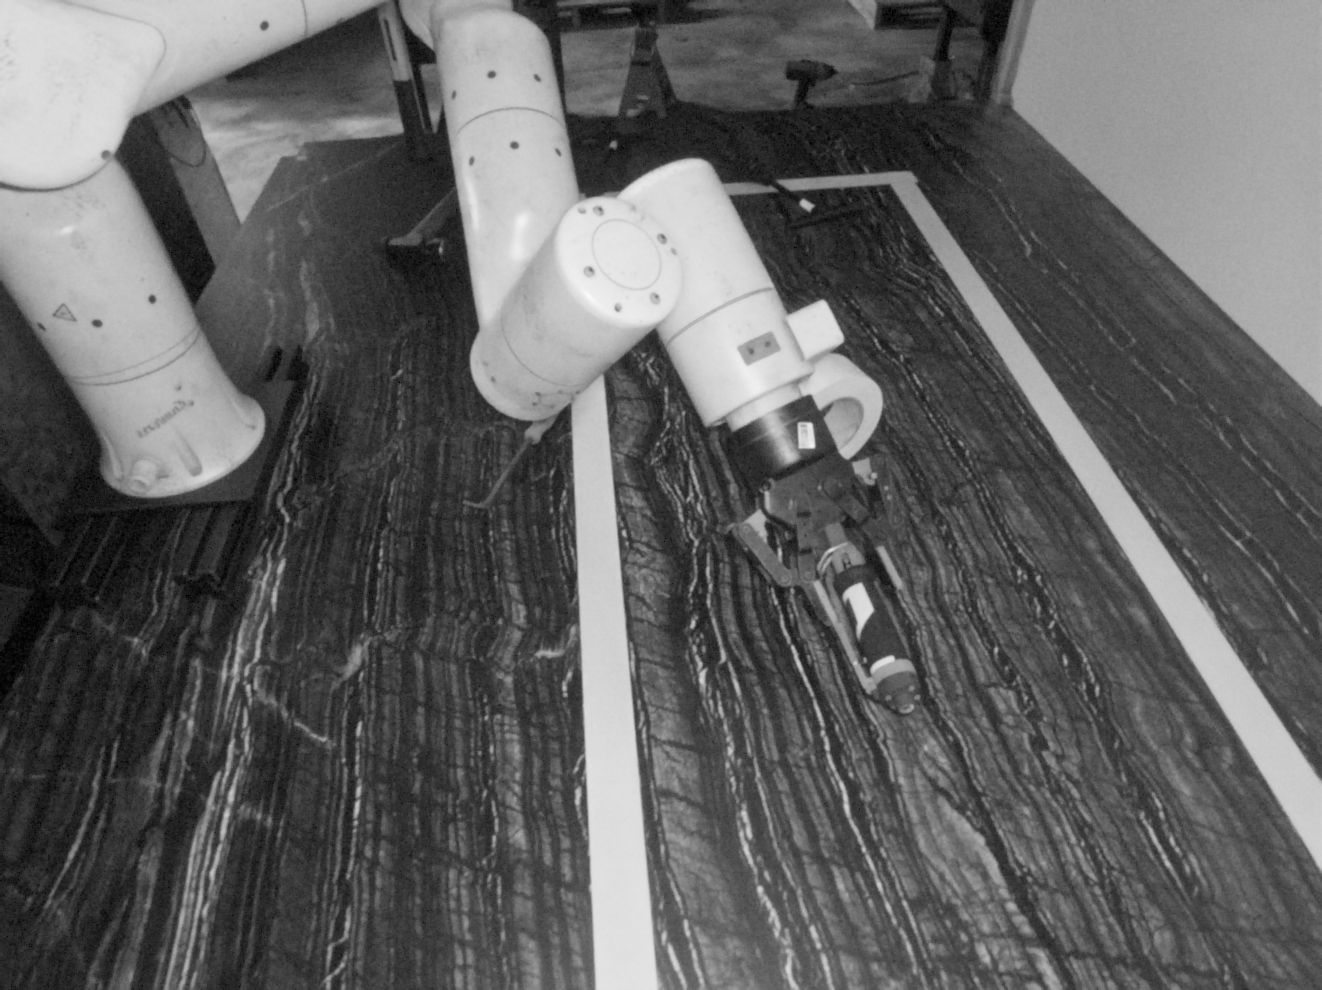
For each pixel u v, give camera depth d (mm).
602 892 561
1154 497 804
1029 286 1079
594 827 593
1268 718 633
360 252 1201
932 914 543
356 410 941
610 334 582
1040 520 788
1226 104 989
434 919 552
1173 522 780
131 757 642
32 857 588
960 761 619
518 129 683
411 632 720
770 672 679
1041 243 1157
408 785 620
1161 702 647
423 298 1105
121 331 687
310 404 951
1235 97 974
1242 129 968
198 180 2375
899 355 980
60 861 585
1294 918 531
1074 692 656
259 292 1132
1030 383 935
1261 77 931
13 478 1519
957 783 607
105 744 651
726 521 800
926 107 1521
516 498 832
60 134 537
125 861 584
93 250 642
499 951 536
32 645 725
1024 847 572
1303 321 905
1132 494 808
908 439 875
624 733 645
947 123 1466
